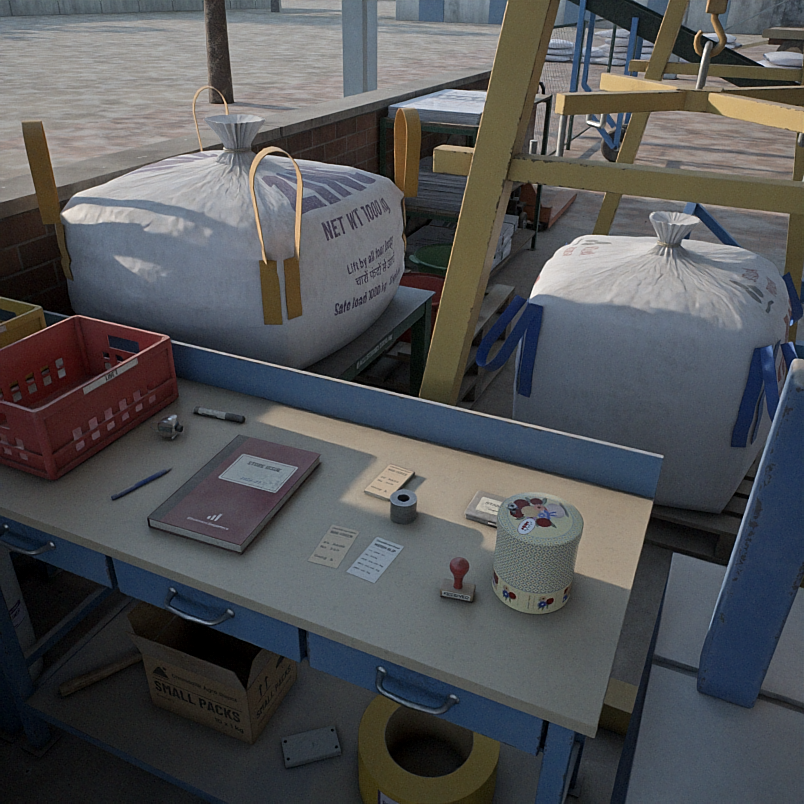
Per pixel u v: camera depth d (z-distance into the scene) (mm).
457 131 4130
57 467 1516
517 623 1204
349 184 2292
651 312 2432
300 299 2050
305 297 2068
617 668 2272
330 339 2215
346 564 1319
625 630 2407
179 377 1927
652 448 2561
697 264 2633
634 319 2447
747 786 1092
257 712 1783
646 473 1487
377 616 1211
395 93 4501
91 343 1862
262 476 1507
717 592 1443
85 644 2074
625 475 1509
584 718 1049
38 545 1509
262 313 2033
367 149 4248
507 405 3686
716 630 1165
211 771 1738
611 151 8804
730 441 2509
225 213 2032
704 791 1084
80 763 1965
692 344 2394
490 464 1603
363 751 1626
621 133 8668
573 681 1105
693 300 2431
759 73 3393
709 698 1226
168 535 1378
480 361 2695
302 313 2072
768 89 2522
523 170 1504
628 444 2585
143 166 2661
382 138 4327
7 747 2002
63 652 2287
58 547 1480
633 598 2535
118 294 2133
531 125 7332
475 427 1609
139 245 2066
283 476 1509
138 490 1498
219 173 2237
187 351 1871
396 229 2454
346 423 1741
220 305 2031
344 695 1930
